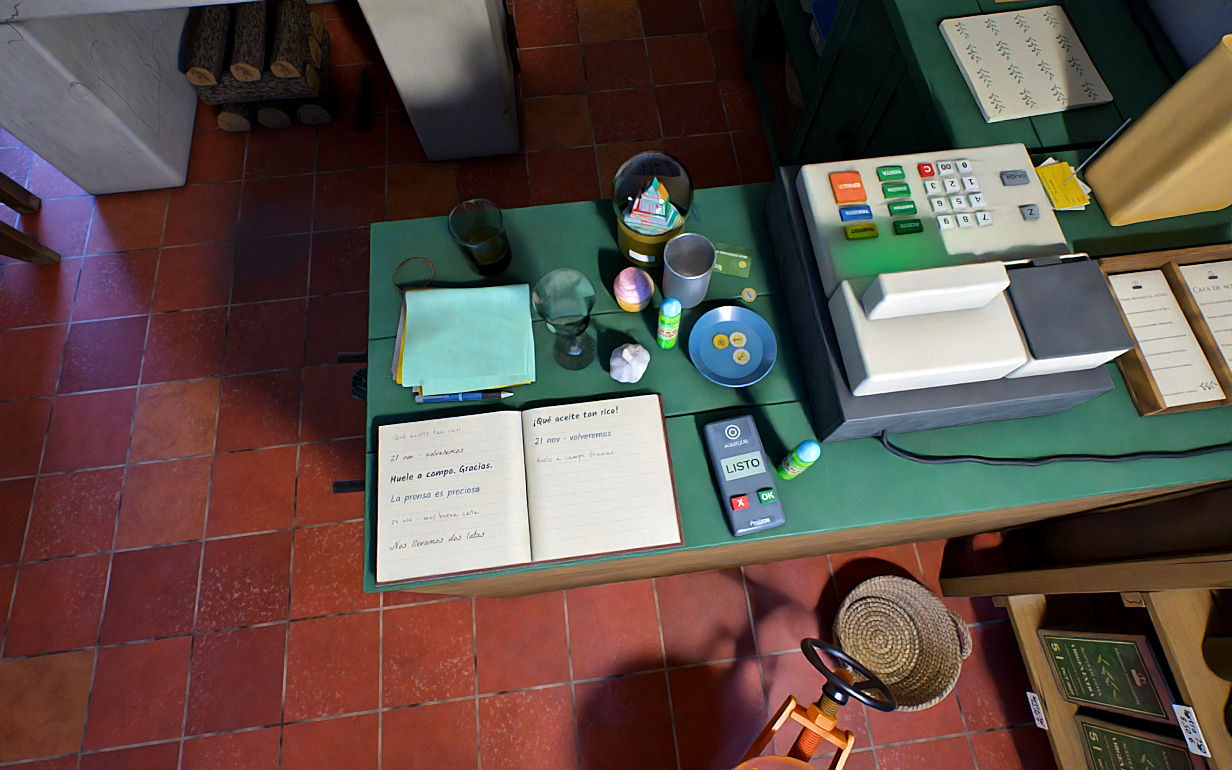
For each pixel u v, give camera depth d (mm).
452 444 839
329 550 1698
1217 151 826
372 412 875
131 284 1982
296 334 1925
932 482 846
